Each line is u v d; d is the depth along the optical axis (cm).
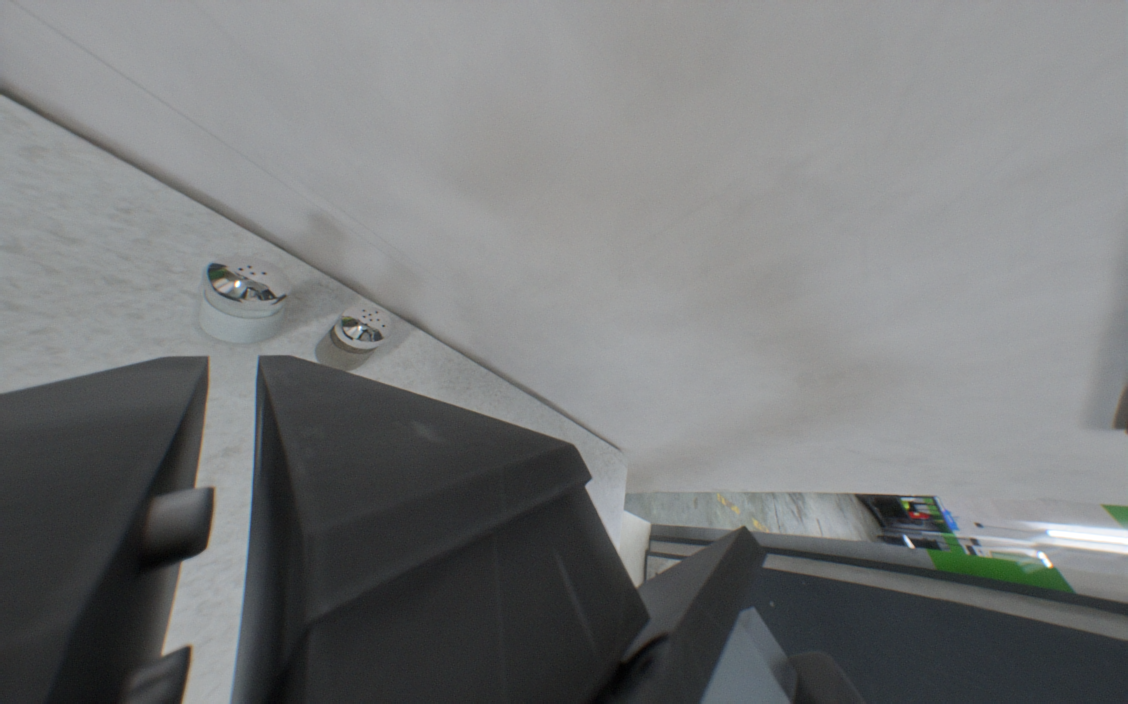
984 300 22.1
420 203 23.7
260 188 25.6
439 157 20.8
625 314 29.0
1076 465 34.6
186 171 25.8
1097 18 13.2
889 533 879.9
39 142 22.7
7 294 20.2
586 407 45.9
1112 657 79.4
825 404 34.4
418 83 17.9
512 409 40.4
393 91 18.5
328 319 29.3
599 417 47.8
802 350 28.6
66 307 21.1
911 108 15.3
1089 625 84.7
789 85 15.2
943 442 35.8
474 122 18.8
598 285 26.8
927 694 88.9
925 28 13.6
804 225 19.9
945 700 87.1
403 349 33.0
